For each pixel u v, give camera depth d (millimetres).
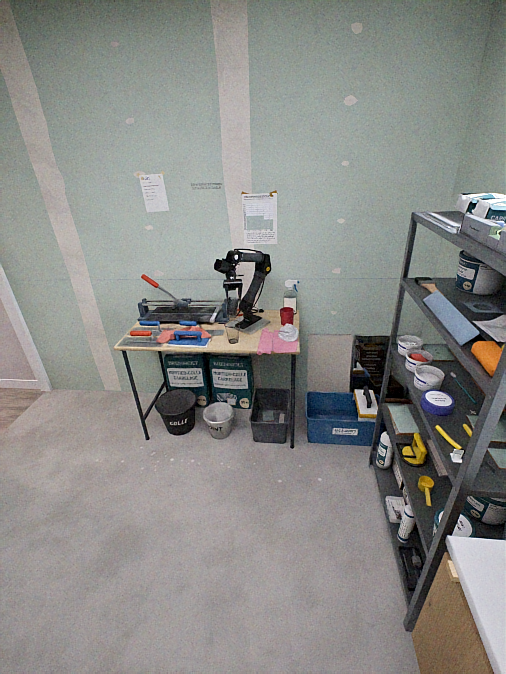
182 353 2495
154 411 2645
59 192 2127
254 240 2132
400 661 1300
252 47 1672
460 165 1792
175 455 2246
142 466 2178
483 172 1568
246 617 1445
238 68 1719
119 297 2445
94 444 2366
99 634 1416
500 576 770
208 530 1788
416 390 1350
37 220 2234
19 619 1475
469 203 1206
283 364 2564
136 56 1744
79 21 1701
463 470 929
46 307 2560
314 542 1709
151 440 2375
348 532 1745
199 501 1940
